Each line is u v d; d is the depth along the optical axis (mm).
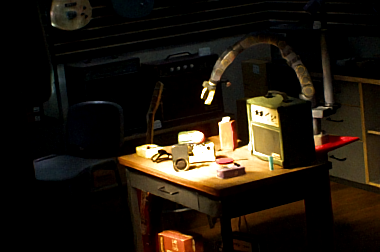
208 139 5548
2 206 1900
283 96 4752
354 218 6483
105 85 7577
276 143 4746
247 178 4629
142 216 5850
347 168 7099
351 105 6951
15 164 1904
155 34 8161
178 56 8129
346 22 7765
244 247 4912
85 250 6422
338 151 7153
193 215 6935
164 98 7854
